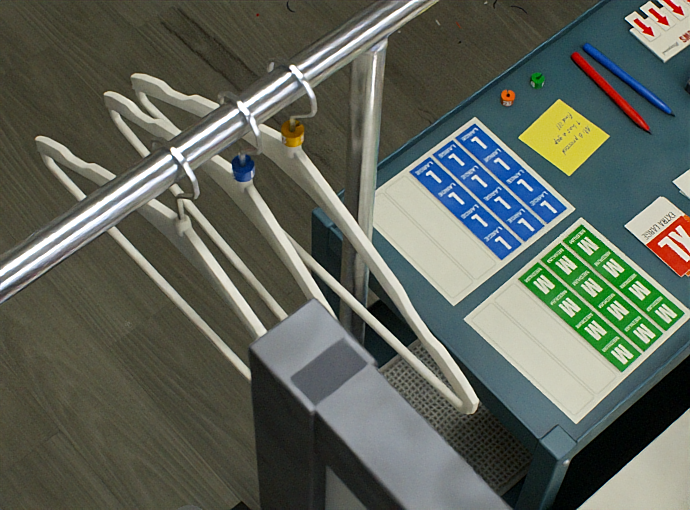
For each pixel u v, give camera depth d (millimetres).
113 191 908
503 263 1602
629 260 1607
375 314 1964
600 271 1598
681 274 1596
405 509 545
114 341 2529
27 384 2485
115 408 2466
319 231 1635
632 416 1895
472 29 2884
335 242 1618
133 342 2528
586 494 1841
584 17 1769
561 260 1604
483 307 1574
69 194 2677
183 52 2844
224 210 2665
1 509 2373
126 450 2428
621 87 1725
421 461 554
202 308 2563
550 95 1718
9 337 2529
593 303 1578
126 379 2493
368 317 1122
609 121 1700
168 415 2461
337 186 2695
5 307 2558
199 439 2440
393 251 1608
